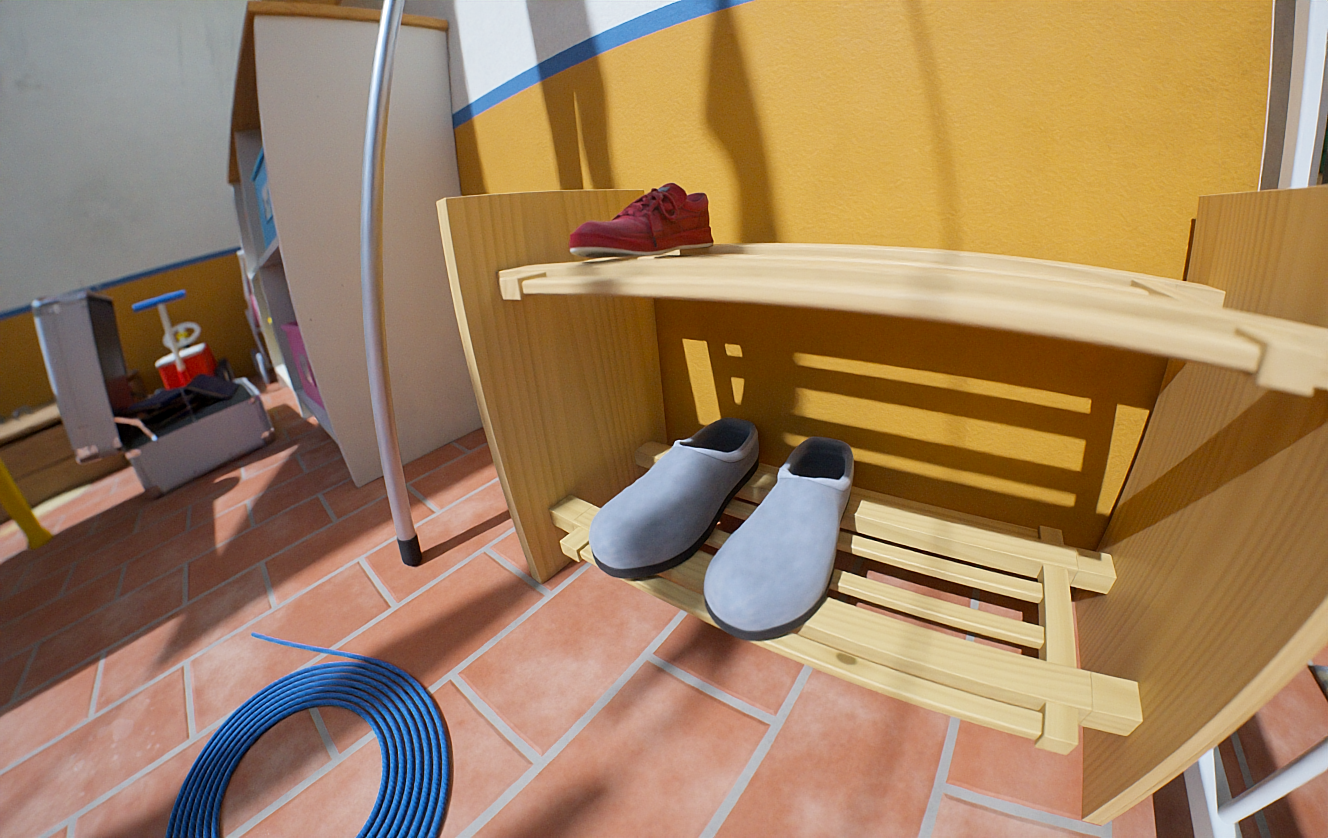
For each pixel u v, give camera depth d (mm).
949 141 315
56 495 573
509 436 408
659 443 590
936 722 278
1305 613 80
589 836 223
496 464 414
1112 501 326
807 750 278
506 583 472
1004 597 383
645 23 421
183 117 1055
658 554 359
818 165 392
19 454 488
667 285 233
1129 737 168
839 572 356
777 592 289
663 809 243
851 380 460
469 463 746
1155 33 175
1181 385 228
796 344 483
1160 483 240
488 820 227
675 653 380
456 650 379
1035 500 378
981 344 366
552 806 243
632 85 466
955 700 227
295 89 442
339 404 627
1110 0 184
